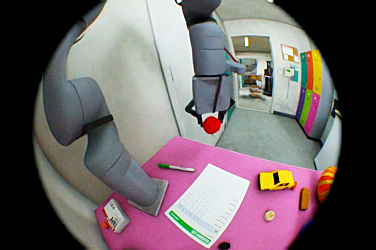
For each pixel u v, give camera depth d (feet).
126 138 1.053
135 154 1.197
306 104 2.224
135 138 1.167
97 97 0.292
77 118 0.178
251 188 0.572
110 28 0.337
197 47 0.392
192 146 1.238
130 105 1.018
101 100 0.325
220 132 4.849
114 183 0.358
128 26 0.506
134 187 0.463
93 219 0.296
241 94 11.733
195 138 2.600
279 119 4.724
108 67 0.625
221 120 0.931
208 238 0.326
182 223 0.468
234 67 0.459
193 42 0.379
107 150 0.333
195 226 0.434
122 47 0.640
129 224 0.429
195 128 2.493
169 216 0.530
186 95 1.915
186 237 0.361
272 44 2.429
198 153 1.106
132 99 1.020
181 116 1.857
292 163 2.003
